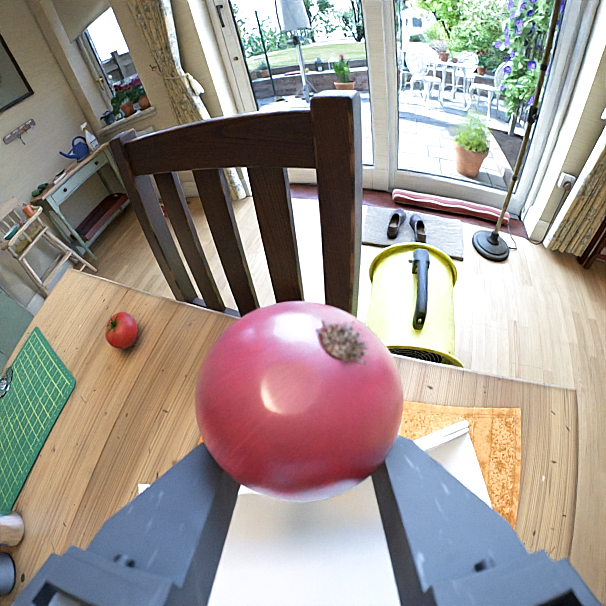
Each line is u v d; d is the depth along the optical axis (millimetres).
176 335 374
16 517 196
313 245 1533
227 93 1402
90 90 1465
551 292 1071
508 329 1027
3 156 1111
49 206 1435
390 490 78
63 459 270
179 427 292
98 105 1603
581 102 622
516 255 1256
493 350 991
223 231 412
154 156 344
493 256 1250
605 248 1021
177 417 300
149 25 858
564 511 145
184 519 63
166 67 1090
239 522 206
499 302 1116
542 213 1152
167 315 400
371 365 86
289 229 356
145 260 1764
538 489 171
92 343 395
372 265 1014
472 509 58
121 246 1969
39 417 314
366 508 200
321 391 76
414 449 94
